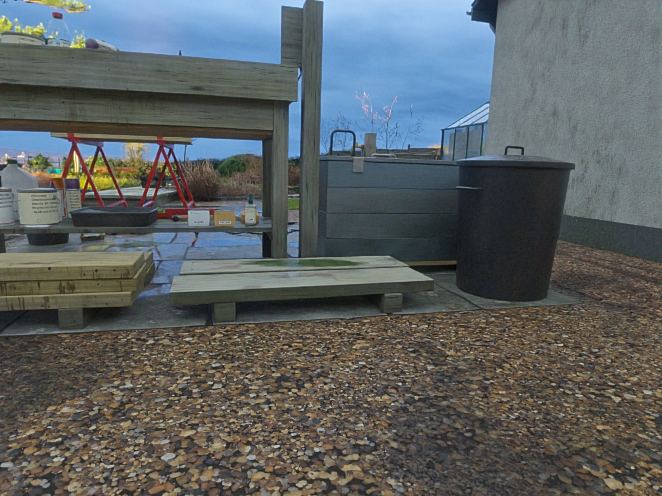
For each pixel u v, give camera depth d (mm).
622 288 2051
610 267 2530
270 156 2415
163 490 684
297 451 794
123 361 1133
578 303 1789
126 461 748
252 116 1901
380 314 1571
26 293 1279
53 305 1298
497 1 4396
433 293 1869
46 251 2484
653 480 734
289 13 1918
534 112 3887
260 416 904
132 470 726
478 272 1818
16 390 965
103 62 1669
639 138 2898
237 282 1510
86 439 803
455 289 1943
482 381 1087
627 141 2988
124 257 1434
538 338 1389
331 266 1809
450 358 1219
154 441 807
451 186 2170
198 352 1206
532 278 1755
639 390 1056
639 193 2909
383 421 900
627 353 1284
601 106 3189
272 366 1136
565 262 2636
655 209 2800
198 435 831
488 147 4576
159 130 1914
